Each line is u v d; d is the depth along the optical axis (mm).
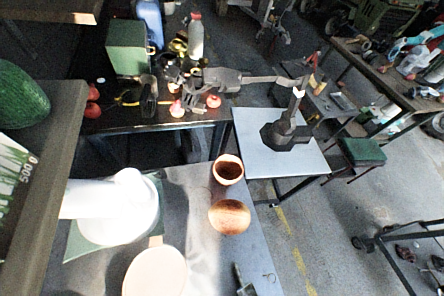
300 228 1460
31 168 207
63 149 233
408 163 2125
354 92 2876
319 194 1674
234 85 518
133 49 741
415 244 1228
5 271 159
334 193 1709
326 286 1254
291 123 800
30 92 223
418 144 2370
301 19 4551
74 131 260
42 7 372
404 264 1142
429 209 1788
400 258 1160
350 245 1448
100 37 1038
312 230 1467
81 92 297
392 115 2181
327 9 3796
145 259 429
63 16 381
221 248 544
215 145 1049
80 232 507
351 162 1408
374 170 1968
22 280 158
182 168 677
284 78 555
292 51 3370
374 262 1403
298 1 4782
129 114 746
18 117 223
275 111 1083
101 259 481
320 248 1395
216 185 660
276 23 2642
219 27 3441
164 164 1349
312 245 1398
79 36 843
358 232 1523
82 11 391
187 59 1058
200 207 605
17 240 173
